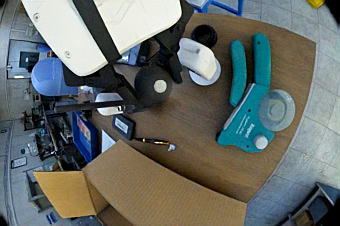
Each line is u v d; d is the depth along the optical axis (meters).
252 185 0.210
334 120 0.341
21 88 2.300
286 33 0.135
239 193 0.228
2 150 1.121
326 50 0.311
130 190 0.206
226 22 0.200
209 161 0.265
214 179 0.262
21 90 2.318
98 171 0.233
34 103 2.931
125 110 0.246
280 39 0.146
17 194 0.747
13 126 1.961
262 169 0.198
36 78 0.691
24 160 1.406
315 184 0.414
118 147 0.308
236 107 0.201
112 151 0.293
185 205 0.183
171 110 0.302
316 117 0.457
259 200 0.738
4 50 1.284
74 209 0.247
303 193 0.480
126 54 0.306
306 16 0.339
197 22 0.233
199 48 0.129
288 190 0.582
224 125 0.226
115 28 0.059
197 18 0.231
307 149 0.507
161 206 0.181
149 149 0.358
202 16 0.224
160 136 0.330
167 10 0.063
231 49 0.182
